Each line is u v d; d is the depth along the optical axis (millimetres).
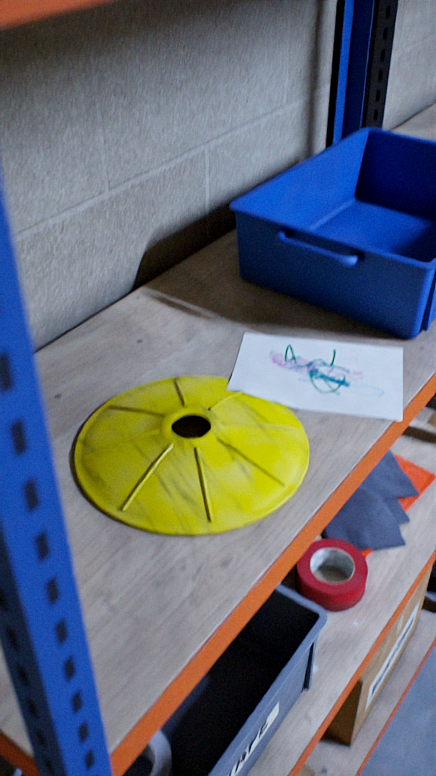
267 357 983
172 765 1109
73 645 465
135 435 826
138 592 692
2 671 630
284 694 1099
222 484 775
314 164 1212
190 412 846
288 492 785
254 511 763
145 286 1132
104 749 554
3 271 311
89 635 656
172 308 1082
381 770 1746
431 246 1217
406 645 1888
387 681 1816
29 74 854
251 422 842
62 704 480
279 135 1331
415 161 1296
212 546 734
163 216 1145
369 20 1347
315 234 1000
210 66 1108
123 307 1085
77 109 930
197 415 892
